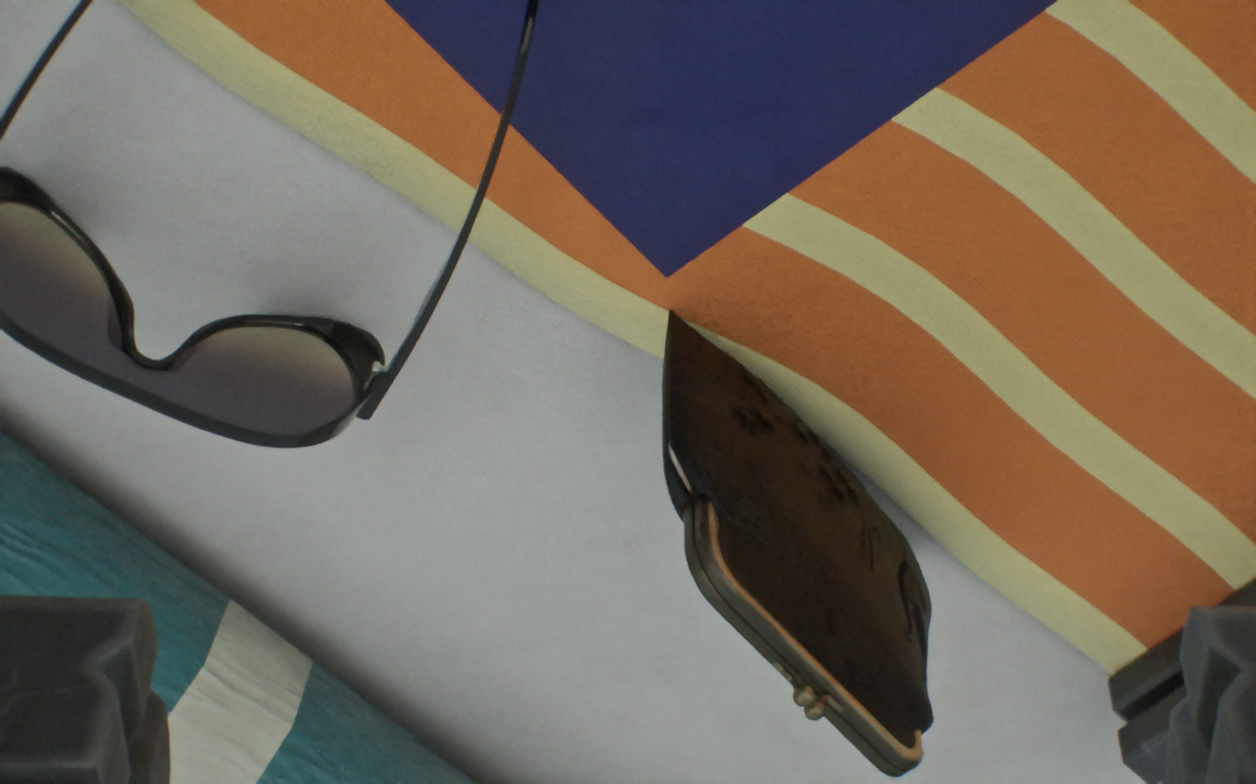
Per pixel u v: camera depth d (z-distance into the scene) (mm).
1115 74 752
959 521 842
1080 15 741
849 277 791
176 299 799
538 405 821
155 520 847
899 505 839
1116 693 869
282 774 845
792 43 746
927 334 802
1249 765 153
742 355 806
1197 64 750
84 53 752
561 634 874
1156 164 769
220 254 790
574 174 770
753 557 734
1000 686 886
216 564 857
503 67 750
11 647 160
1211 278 791
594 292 794
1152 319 799
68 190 777
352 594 864
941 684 886
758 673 883
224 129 766
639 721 896
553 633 874
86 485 839
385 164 769
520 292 797
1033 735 899
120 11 744
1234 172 770
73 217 783
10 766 152
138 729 169
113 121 764
